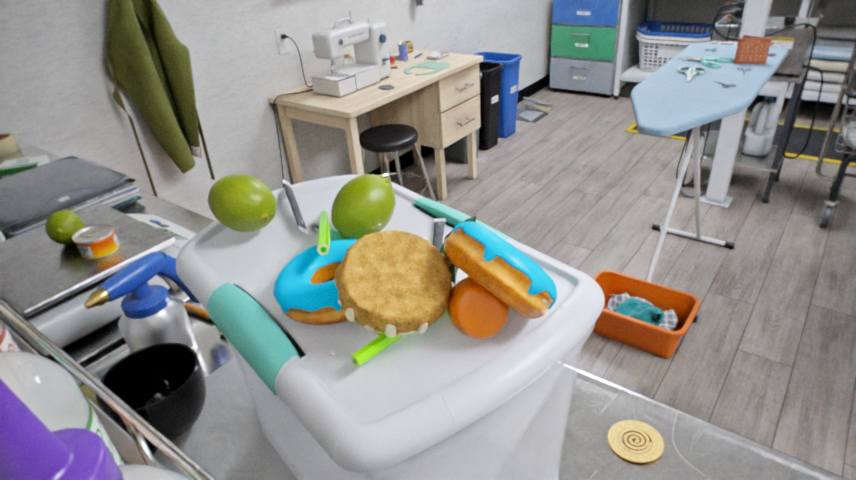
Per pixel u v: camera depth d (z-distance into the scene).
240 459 0.698
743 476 0.630
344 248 0.478
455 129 3.109
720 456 0.654
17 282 0.912
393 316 0.386
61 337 0.890
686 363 2.004
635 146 3.741
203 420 0.758
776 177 3.152
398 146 2.809
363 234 0.536
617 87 4.564
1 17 1.793
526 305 0.379
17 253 0.998
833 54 3.669
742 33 2.566
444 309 0.408
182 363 0.772
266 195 0.555
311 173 3.053
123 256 0.961
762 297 2.291
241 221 0.546
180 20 2.257
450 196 3.298
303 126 2.920
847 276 2.369
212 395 0.797
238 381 0.817
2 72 1.833
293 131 2.785
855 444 1.671
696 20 4.622
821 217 2.707
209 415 0.765
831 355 1.987
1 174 1.538
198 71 2.376
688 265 2.522
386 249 0.416
